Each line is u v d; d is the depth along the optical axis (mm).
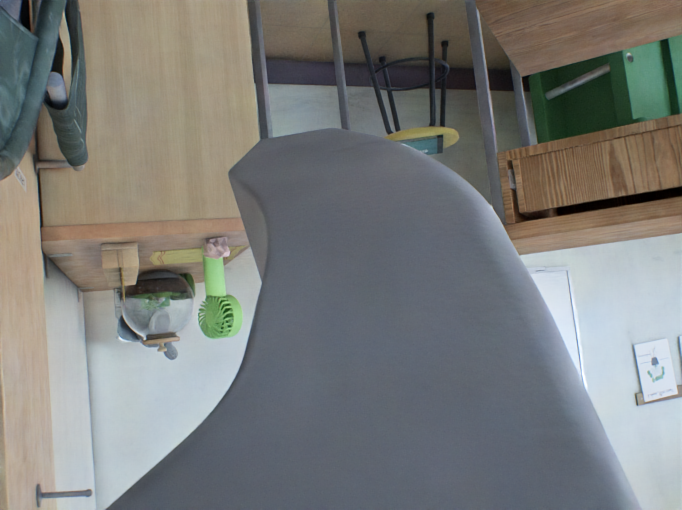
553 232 1220
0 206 682
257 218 60
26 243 852
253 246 72
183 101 1158
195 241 1233
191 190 1141
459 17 2374
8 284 696
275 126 2551
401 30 2432
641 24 1488
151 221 1110
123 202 1098
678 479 3018
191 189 1141
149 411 2244
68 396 1463
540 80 2310
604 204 1633
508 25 1414
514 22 1402
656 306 3113
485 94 1292
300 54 2552
